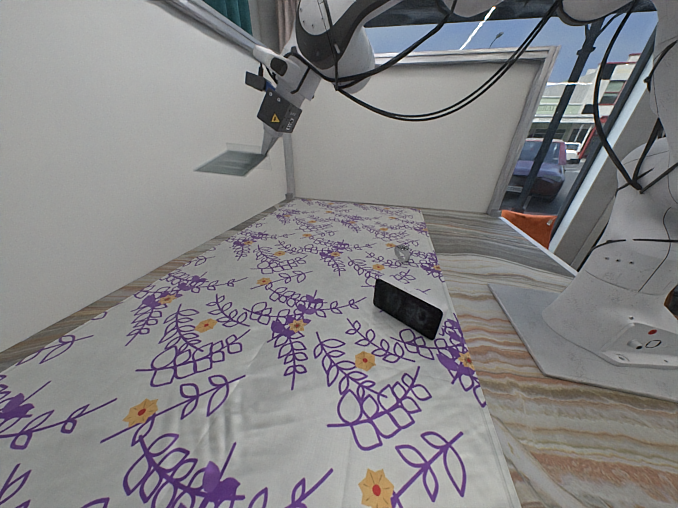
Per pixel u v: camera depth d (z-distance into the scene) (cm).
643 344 41.3
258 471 27.5
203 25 72.9
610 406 35.4
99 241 53.6
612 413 34.5
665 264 35.2
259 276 65.6
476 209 130.4
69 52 44.9
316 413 33.5
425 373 39.6
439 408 34.5
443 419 33.2
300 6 31.8
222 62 82.4
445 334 47.7
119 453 28.7
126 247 59.4
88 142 49.4
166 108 64.9
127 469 27.4
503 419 33.4
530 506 25.5
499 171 119.1
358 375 39.0
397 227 104.8
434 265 73.9
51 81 43.1
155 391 35.7
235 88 90.5
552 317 49.3
